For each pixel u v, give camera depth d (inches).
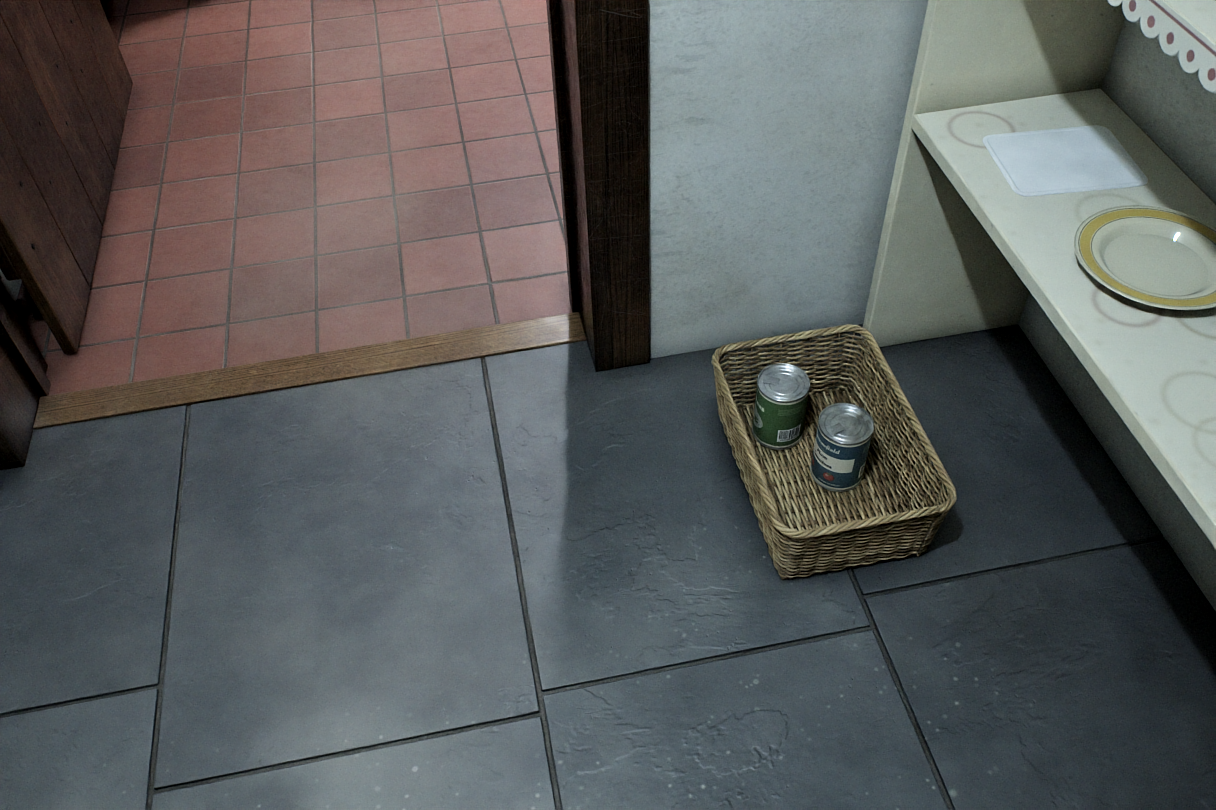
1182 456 38.84
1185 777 48.15
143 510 60.51
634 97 53.11
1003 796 47.81
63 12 77.51
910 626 53.88
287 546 58.50
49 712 52.10
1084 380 62.23
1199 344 42.76
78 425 65.21
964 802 47.68
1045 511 58.53
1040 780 48.26
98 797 49.08
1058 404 63.91
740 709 51.08
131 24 100.56
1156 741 49.35
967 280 64.74
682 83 53.56
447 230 77.38
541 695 52.08
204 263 75.63
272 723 51.34
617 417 64.29
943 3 50.45
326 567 57.46
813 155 58.51
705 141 56.40
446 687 52.36
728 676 52.30
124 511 60.51
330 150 84.96
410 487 61.08
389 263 74.99
